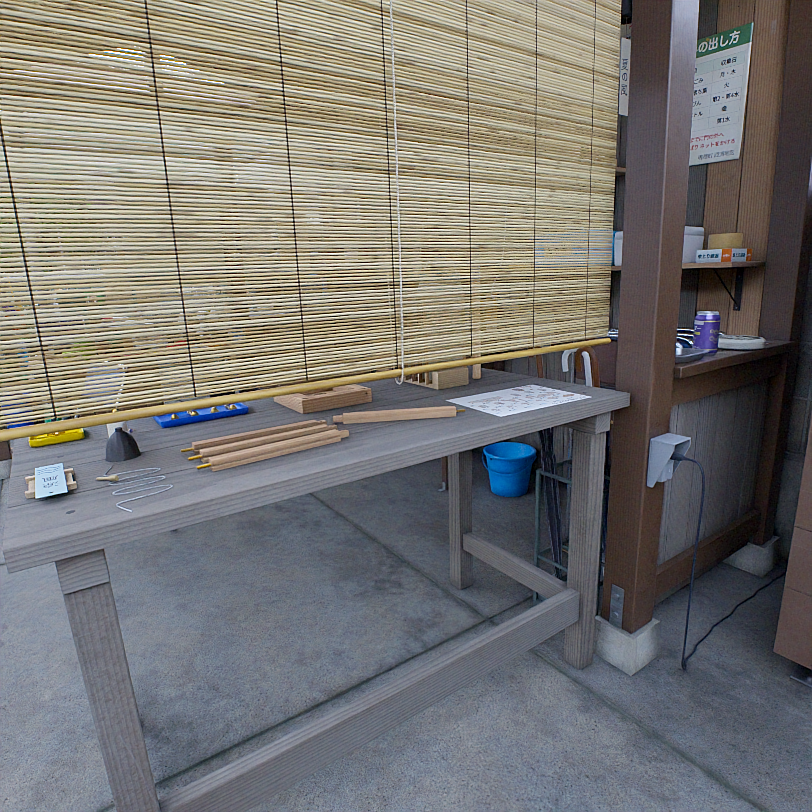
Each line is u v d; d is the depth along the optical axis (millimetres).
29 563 676
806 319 1864
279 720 1394
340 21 780
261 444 1019
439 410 1197
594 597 1501
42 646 1710
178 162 698
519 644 1362
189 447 1051
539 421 1186
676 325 1343
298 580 2056
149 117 666
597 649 1588
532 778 1203
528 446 2837
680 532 1655
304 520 2571
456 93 917
